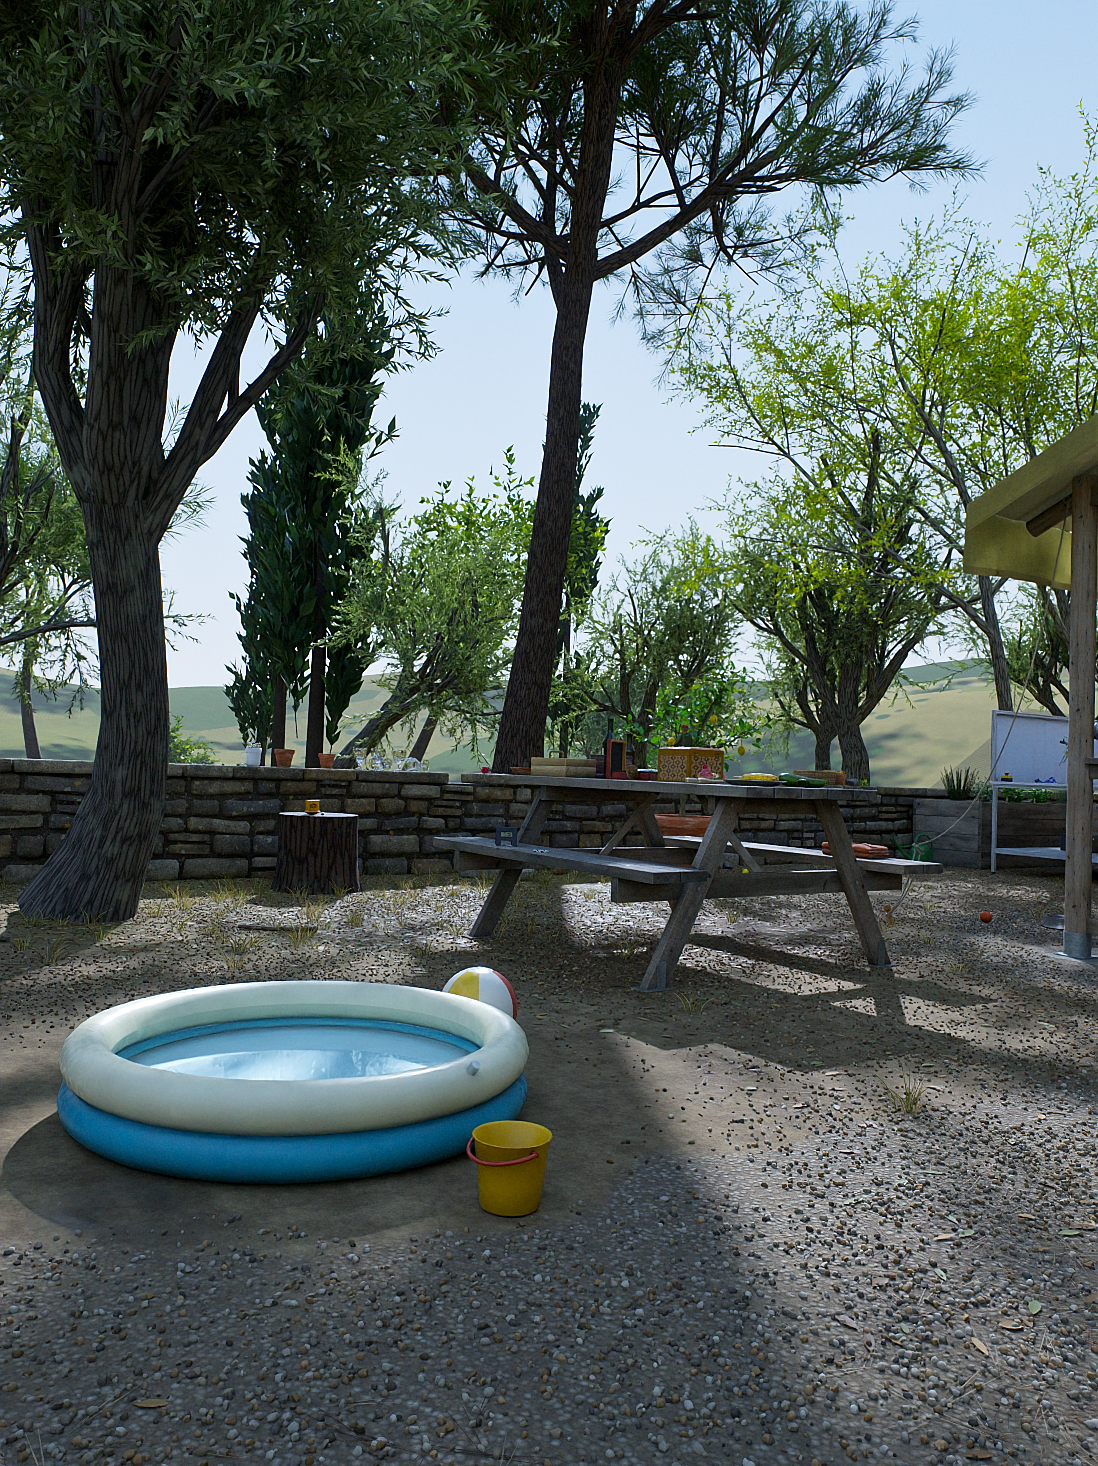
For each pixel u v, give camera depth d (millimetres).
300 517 28706
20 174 4263
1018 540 5382
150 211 4261
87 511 4533
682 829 7996
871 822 10231
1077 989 4141
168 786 6641
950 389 13610
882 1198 1999
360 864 7332
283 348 4744
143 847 4994
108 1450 1193
